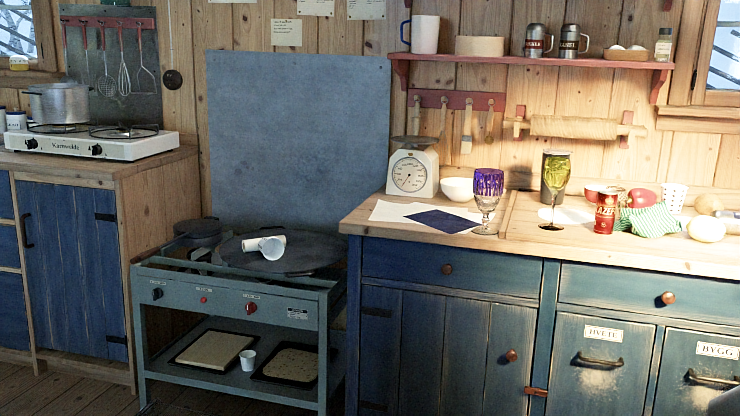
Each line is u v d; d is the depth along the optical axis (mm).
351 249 1939
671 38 2101
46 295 2434
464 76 2317
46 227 2352
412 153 2162
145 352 2271
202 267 2222
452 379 1957
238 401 2415
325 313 2009
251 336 2553
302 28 2441
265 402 2413
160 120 2710
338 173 2516
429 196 2184
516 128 2127
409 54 2143
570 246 1735
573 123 2085
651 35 2115
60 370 2579
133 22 2613
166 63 2641
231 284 2081
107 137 2380
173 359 2368
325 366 2059
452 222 1912
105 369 2448
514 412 1926
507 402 1925
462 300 1883
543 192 2056
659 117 2156
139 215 2343
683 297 1704
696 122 2129
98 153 2313
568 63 2010
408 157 2165
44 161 2311
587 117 2156
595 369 1822
